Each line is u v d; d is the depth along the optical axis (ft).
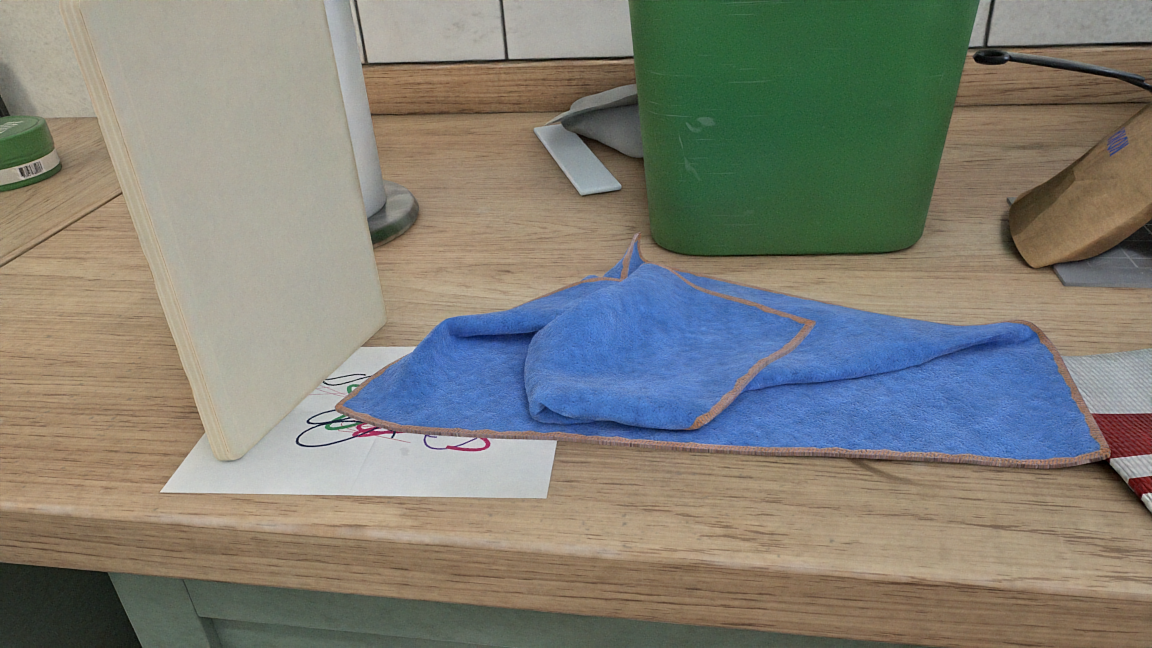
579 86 2.827
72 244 2.161
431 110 2.956
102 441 1.416
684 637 1.278
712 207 1.790
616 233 2.002
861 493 1.191
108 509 1.268
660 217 1.858
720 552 1.112
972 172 2.184
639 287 1.555
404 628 1.378
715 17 1.579
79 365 1.636
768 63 1.615
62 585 2.003
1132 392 1.316
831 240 1.806
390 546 1.190
